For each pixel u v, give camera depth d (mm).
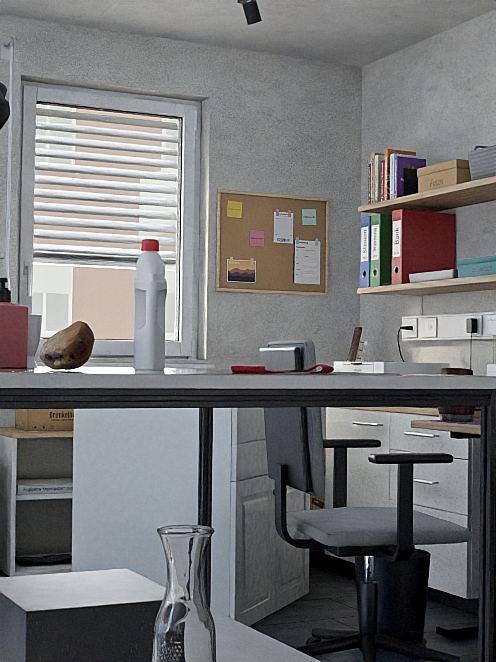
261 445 4008
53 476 4933
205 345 5283
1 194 4872
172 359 5174
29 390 1653
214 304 5297
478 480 4094
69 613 2034
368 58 5519
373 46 5307
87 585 2239
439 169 4623
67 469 4961
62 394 1675
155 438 3909
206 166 5325
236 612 3790
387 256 4962
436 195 4575
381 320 5458
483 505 2043
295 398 1859
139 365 2380
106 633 2065
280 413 3273
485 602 2029
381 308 5460
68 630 2033
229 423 3807
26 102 5008
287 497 4252
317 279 5525
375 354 5499
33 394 1656
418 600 3644
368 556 3316
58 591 2177
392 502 4515
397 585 3614
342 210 5607
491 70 4731
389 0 4627
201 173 5377
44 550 4909
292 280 5467
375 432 4643
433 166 4662
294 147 5498
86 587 2219
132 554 3928
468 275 4400
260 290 5384
